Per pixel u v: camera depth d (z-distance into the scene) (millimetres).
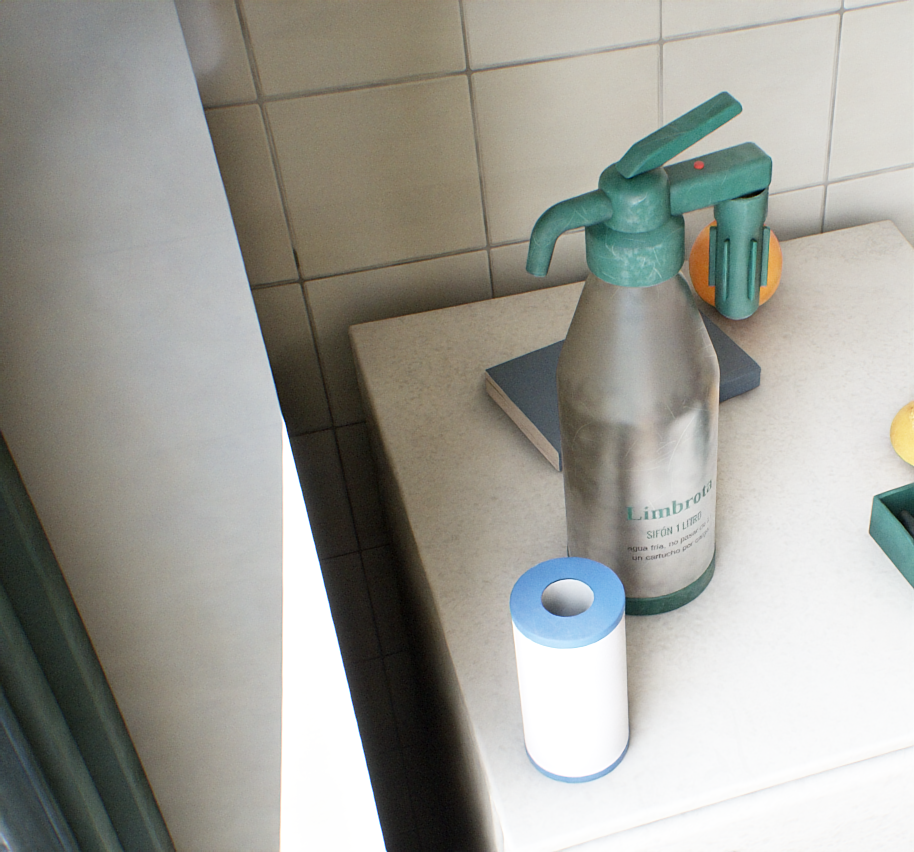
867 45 1204
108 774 602
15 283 483
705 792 846
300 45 1049
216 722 646
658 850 857
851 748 869
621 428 834
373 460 1314
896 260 1238
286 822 707
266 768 677
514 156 1160
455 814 1295
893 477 1041
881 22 1194
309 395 1245
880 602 954
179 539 572
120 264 489
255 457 558
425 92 1101
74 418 522
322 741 678
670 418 834
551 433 1044
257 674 635
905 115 1262
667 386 824
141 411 529
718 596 957
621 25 1119
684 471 868
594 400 831
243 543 584
